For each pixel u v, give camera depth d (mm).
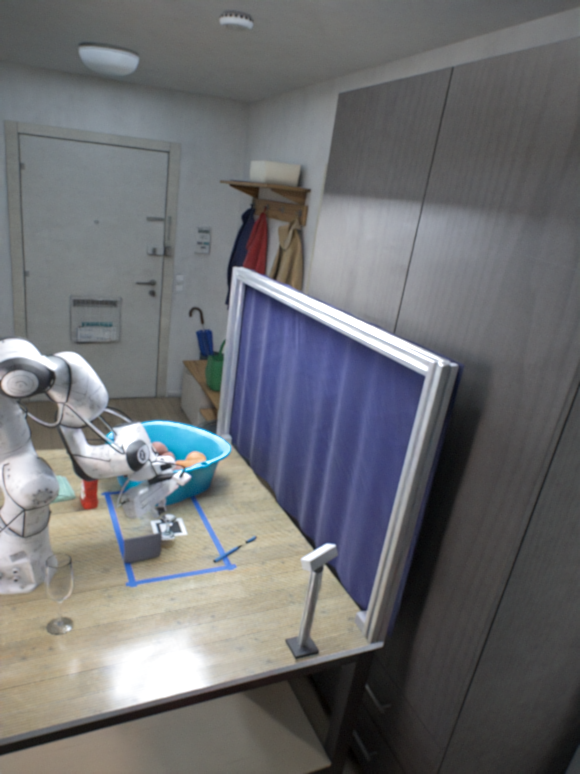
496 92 1125
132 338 4325
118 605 1423
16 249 3780
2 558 1416
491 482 1171
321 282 1845
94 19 2220
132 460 1459
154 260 4143
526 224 1066
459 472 1260
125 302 4194
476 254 1190
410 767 1470
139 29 2298
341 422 1561
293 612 1465
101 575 1522
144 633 1345
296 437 1832
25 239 3787
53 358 1285
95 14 2148
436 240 1308
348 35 2063
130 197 3911
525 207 1067
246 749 1571
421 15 1762
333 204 1754
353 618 1467
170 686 1212
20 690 1165
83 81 3538
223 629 1384
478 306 1189
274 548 1718
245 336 2215
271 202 3574
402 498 1253
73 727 1137
